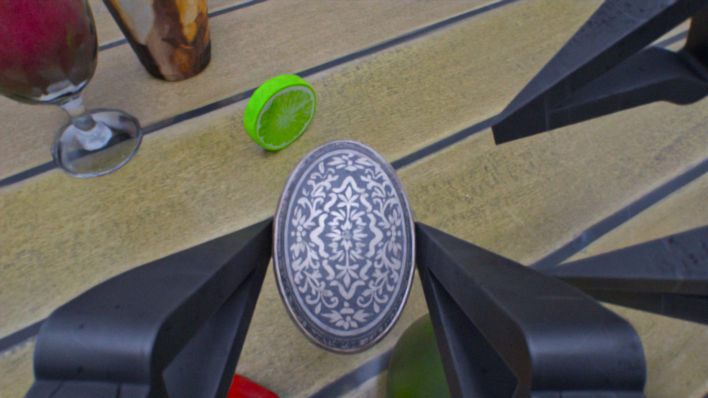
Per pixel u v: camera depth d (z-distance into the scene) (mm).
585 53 125
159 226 287
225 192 302
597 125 350
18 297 258
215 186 304
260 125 287
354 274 125
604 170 326
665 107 364
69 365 69
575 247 291
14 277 264
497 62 383
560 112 139
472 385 104
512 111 136
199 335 112
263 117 285
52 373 69
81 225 284
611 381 70
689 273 88
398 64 376
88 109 336
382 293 126
